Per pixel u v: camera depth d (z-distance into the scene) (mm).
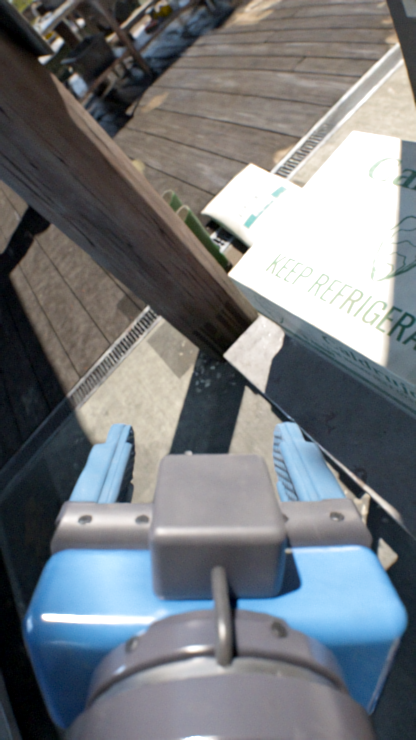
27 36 786
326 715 66
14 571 1801
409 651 936
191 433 1599
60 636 89
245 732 60
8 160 890
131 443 211
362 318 308
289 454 183
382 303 305
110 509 130
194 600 97
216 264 1434
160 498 102
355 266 332
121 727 64
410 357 276
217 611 80
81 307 2449
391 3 361
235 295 1503
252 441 1439
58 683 94
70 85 3826
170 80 3325
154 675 75
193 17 3862
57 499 1848
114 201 1041
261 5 3113
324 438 414
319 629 91
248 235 1777
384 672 96
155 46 4024
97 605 95
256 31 2917
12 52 778
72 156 929
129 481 200
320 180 397
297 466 173
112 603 95
